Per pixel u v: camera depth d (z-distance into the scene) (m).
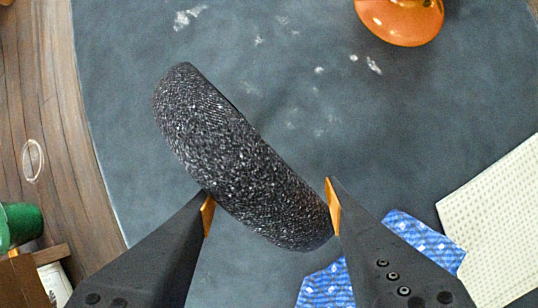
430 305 0.059
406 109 0.252
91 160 1.169
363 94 0.258
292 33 0.267
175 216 0.112
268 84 0.270
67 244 1.196
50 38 1.223
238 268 0.276
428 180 0.250
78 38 0.304
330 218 0.144
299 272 0.268
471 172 0.242
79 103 1.180
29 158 1.240
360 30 0.257
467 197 0.238
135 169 0.291
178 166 0.284
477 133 0.241
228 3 0.275
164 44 0.286
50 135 1.211
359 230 0.096
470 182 0.241
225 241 0.278
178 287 0.087
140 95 0.290
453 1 0.240
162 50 0.286
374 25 0.223
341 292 0.254
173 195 0.285
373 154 0.257
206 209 0.124
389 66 0.254
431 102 0.248
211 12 0.278
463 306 0.056
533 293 0.228
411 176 0.252
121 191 0.294
